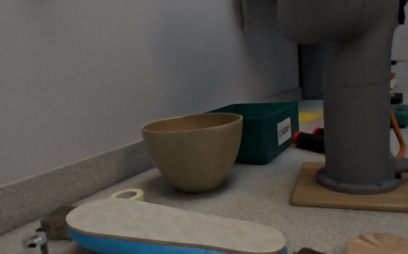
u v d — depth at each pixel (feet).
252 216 1.467
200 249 1.072
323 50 5.159
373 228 1.265
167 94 2.629
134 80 2.320
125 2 2.237
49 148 1.789
